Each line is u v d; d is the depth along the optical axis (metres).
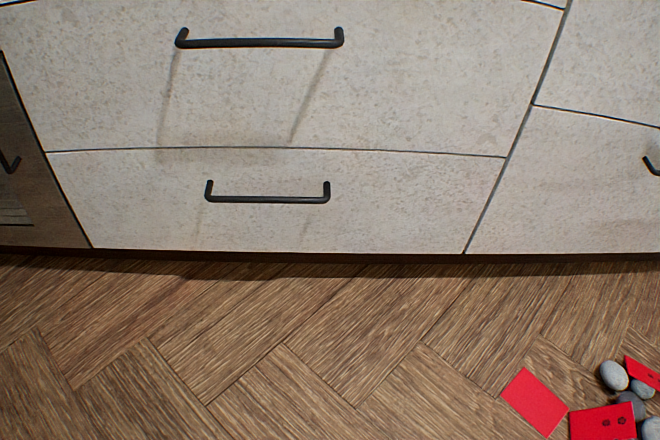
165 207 0.615
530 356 0.728
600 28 0.398
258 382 0.674
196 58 0.431
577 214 0.660
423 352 0.727
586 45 0.418
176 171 0.560
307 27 0.412
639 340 0.750
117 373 0.656
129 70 0.434
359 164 0.565
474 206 0.637
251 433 0.619
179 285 0.777
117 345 0.688
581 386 0.689
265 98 0.479
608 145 0.539
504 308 0.791
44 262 0.778
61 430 0.575
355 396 0.671
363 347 0.727
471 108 0.496
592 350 0.737
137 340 0.699
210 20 0.398
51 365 0.644
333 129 0.518
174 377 0.665
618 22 0.389
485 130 0.523
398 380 0.692
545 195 0.621
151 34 0.402
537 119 0.508
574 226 0.685
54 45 0.392
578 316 0.785
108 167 0.546
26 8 0.350
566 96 0.477
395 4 0.393
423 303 0.789
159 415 0.620
